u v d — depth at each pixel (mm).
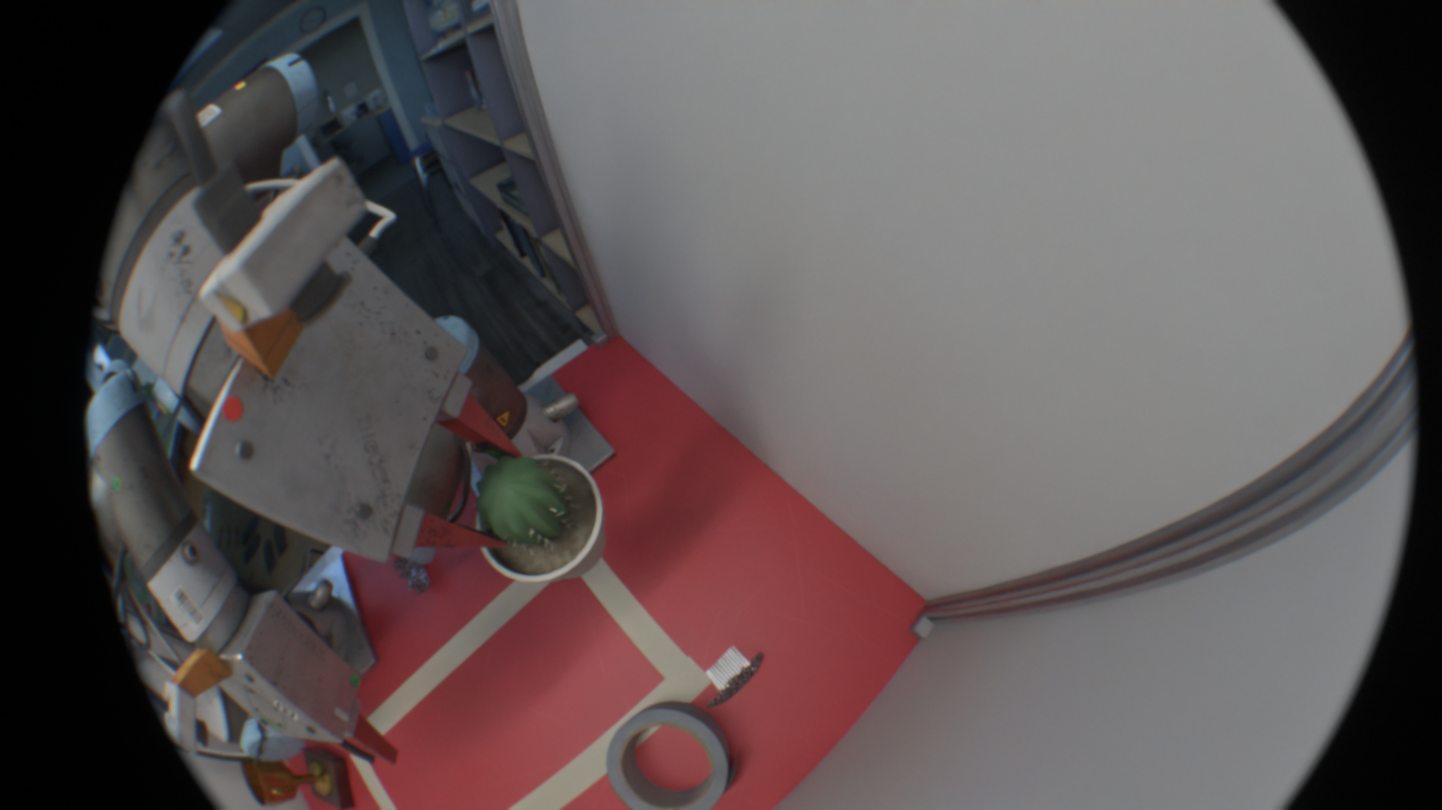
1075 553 172
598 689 318
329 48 2118
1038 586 194
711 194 214
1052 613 185
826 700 318
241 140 52
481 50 608
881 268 166
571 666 329
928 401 197
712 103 163
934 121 104
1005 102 83
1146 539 124
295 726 78
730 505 430
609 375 530
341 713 106
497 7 178
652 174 241
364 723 129
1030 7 56
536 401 417
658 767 279
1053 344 124
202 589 53
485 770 253
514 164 912
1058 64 63
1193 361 81
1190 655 72
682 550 401
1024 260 114
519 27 205
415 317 127
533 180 992
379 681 282
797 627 358
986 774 124
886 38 92
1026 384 144
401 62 2044
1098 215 85
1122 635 117
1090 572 153
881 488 294
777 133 153
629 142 232
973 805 111
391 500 109
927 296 157
